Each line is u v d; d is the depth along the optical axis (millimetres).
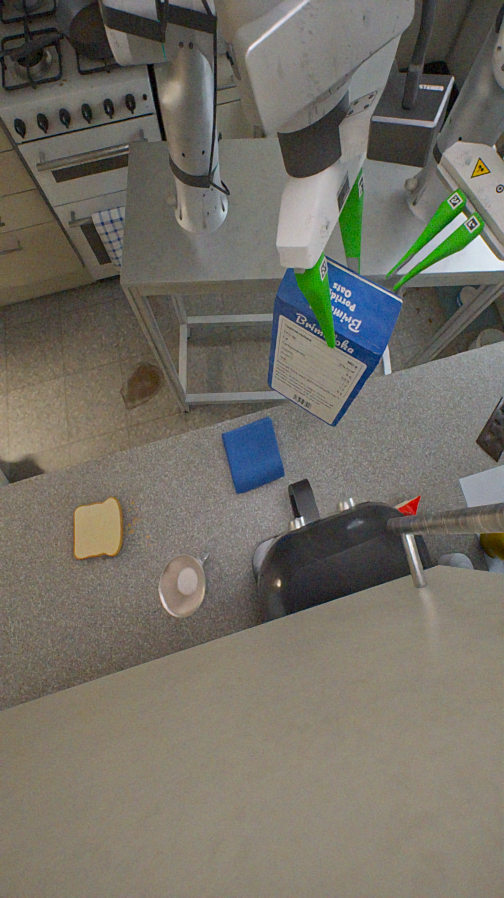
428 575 273
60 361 1845
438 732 101
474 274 892
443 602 204
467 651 141
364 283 373
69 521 765
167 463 795
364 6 169
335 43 176
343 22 171
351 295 370
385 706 121
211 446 804
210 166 761
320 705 135
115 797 118
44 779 145
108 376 1825
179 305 1602
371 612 227
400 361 1843
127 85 1153
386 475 788
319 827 82
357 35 175
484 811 74
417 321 1898
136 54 584
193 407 1785
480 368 849
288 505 773
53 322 1899
